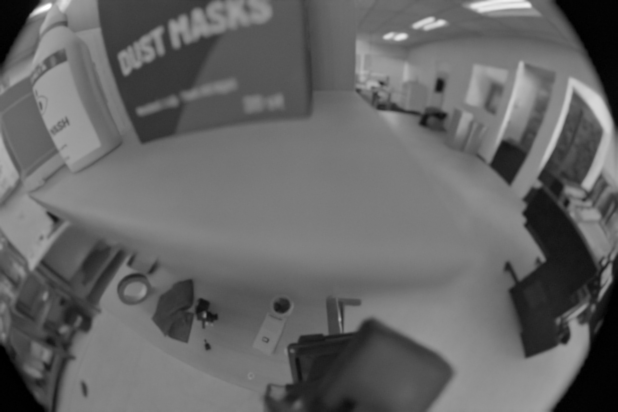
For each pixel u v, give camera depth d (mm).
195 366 311
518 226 1386
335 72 184
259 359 337
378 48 5623
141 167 69
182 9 51
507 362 509
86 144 97
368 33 4148
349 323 1086
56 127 68
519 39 909
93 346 765
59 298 842
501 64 1582
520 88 2470
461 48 2522
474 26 1509
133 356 825
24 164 105
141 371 752
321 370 118
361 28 3640
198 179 52
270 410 50
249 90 84
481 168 2477
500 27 1027
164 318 377
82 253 1275
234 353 346
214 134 89
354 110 105
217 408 664
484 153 2629
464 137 2836
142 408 528
